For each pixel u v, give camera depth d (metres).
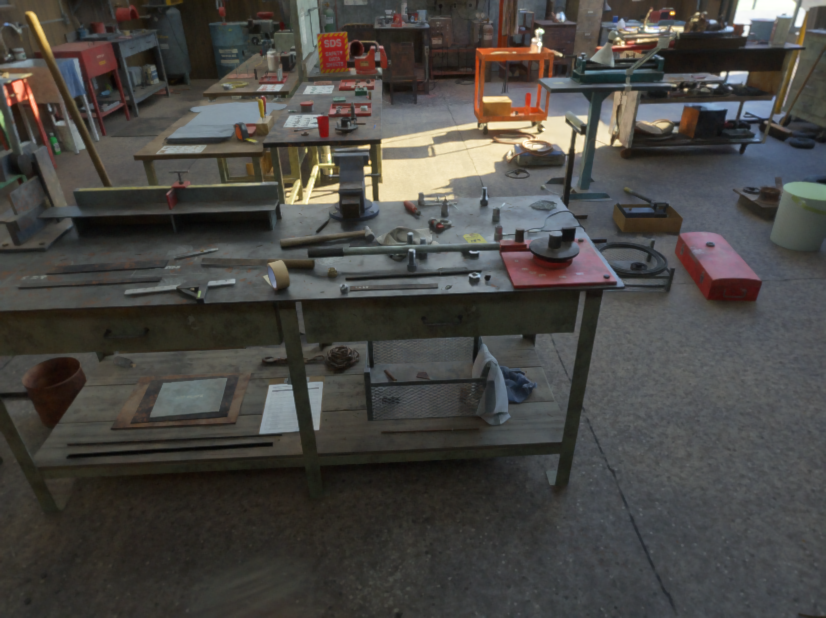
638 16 9.544
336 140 3.108
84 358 2.859
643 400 2.522
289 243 1.870
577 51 9.139
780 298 3.249
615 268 3.309
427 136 6.345
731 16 8.607
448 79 9.332
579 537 1.932
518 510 2.031
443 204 2.083
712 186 4.834
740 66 5.146
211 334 1.707
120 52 6.959
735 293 3.208
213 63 9.598
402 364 2.406
